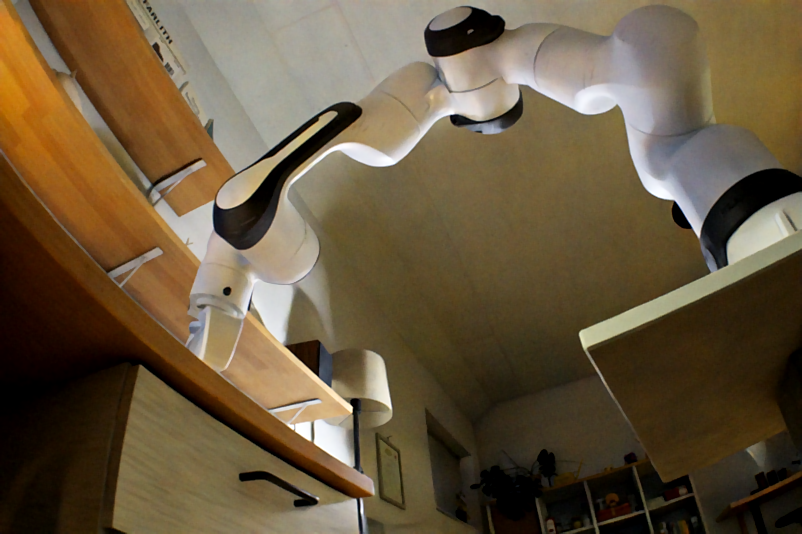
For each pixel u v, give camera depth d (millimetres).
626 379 251
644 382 258
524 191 2559
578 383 4139
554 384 4148
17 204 217
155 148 1073
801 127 2433
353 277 2548
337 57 1879
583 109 618
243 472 418
